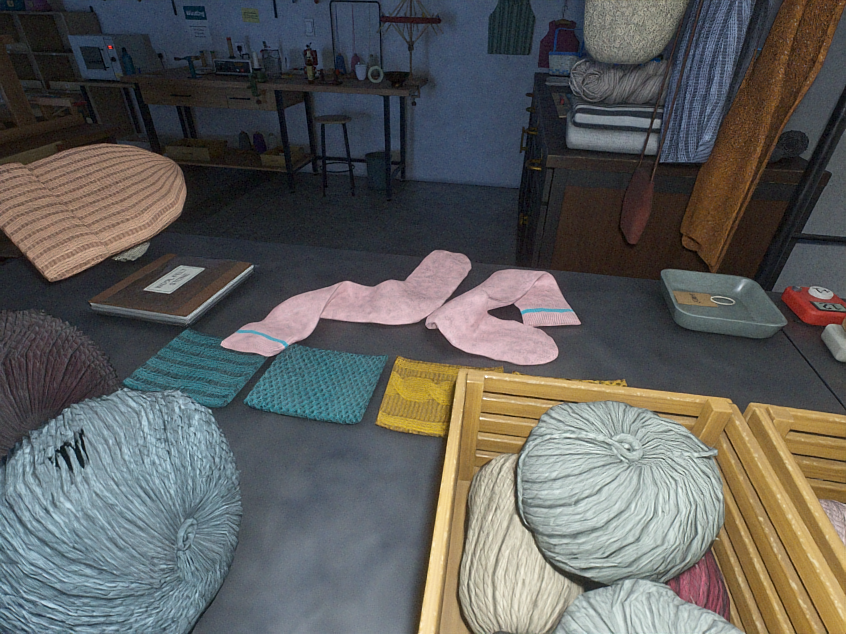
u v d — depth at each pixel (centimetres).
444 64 374.3
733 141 78.8
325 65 390.5
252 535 33.7
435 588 20.1
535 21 347.7
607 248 126.7
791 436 30.9
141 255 69.0
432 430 41.5
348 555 32.6
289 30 380.7
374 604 30.0
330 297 56.6
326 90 333.2
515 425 34.4
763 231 117.0
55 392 31.3
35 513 20.2
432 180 428.8
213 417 28.9
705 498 21.8
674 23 68.7
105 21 402.3
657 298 63.3
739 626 26.7
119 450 23.1
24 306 58.5
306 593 30.4
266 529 34.1
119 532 21.1
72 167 58.8
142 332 54.3
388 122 348.4
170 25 394.8
